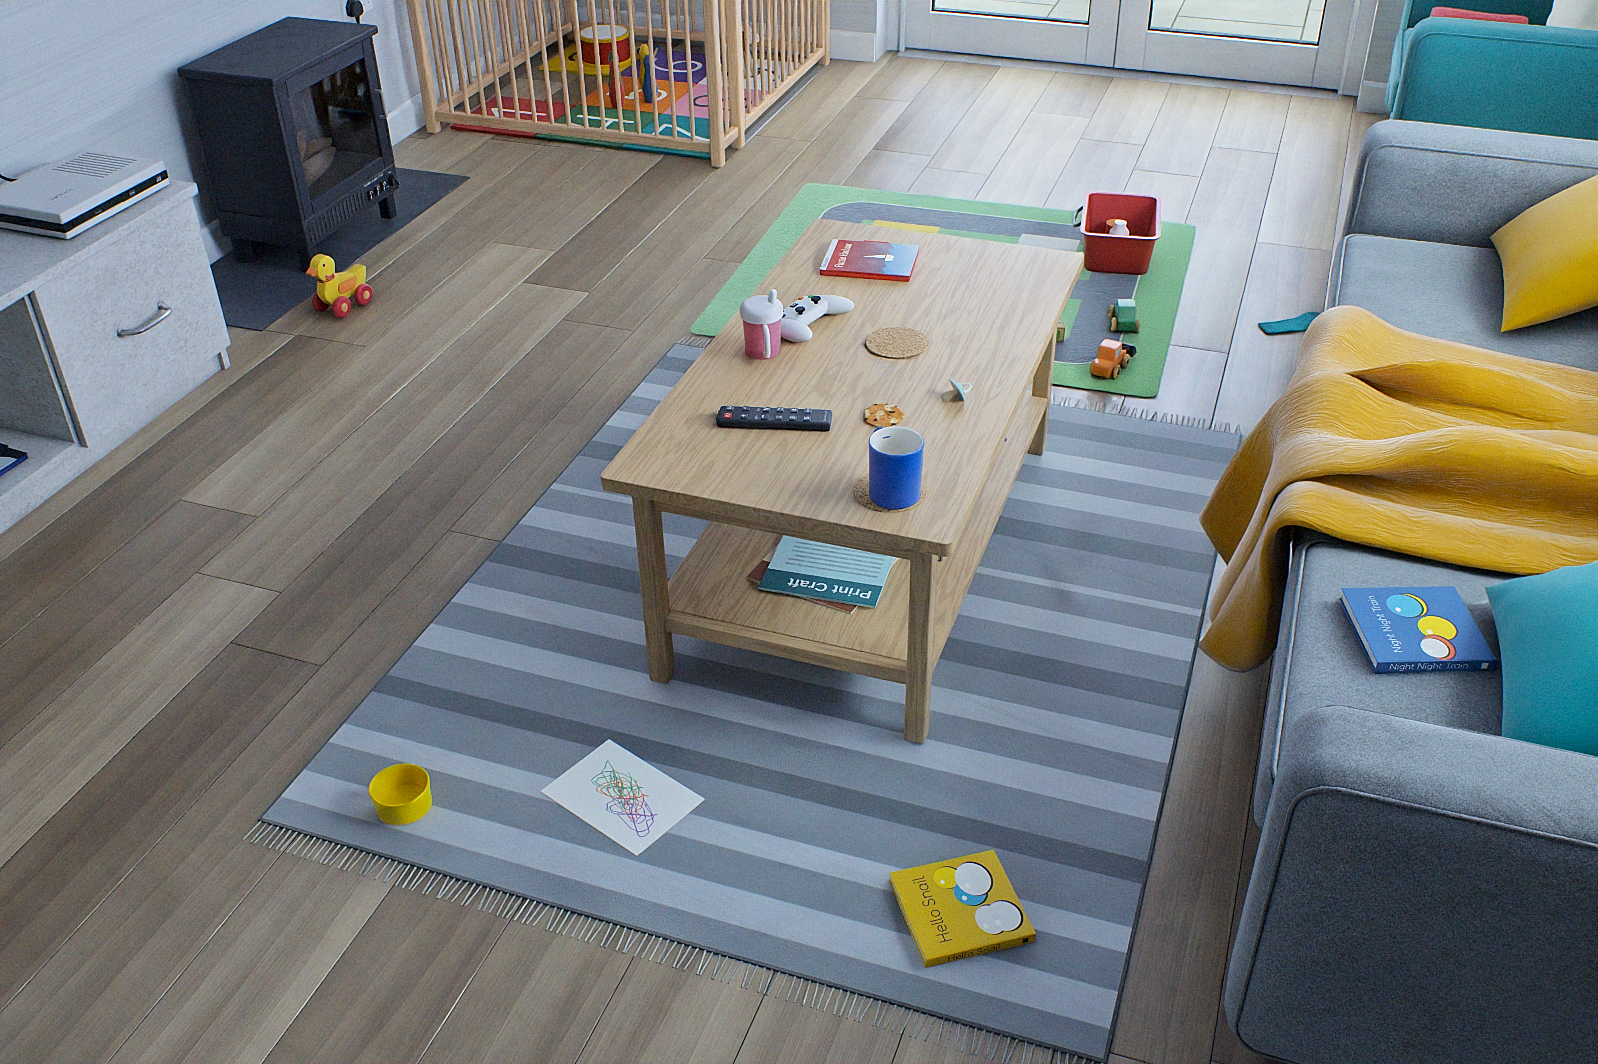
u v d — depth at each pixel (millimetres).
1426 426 2251
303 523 2908
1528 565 1986
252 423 3222
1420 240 2935
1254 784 2288
